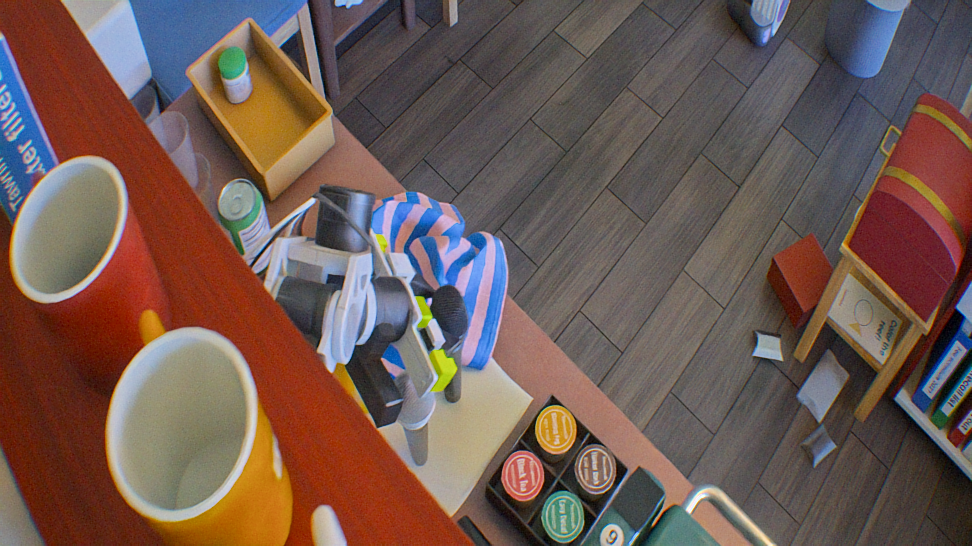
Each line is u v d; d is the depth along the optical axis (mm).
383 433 1011
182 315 484
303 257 709
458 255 1105
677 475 984
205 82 1263
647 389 2038
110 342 419
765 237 2254
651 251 2231
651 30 2636
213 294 492
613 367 2068
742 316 2135
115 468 336
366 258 716
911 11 2751
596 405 1030
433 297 889
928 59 2630
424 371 800
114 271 397
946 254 1495
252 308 487
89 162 420
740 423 1990
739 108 2482
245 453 343
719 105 2486
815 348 2086
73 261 458
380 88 2508
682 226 2270
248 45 1299
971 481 1869
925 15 2747
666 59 2575
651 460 994
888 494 1881
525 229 2264
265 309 487
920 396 1848
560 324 2126
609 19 2657
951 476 1892
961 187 1555
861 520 1853
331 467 441
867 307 1957
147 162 541
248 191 1045
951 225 1508
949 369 1723
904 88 2553
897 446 1942
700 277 2192
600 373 2060
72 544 412
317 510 351
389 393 818
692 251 2231
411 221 1123
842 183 2350
